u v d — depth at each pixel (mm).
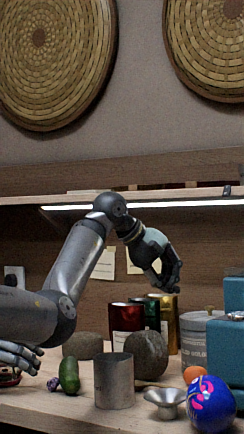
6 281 2208
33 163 2193
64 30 2027
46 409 1368
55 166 2104
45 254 2145
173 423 1253
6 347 1451
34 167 2159
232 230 1742
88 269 1317
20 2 2132
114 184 1967
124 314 1663
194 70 1772
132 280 1942
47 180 2127
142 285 1922
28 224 2185
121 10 1955
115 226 1463
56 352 1881
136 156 1916
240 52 1682
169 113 1871
